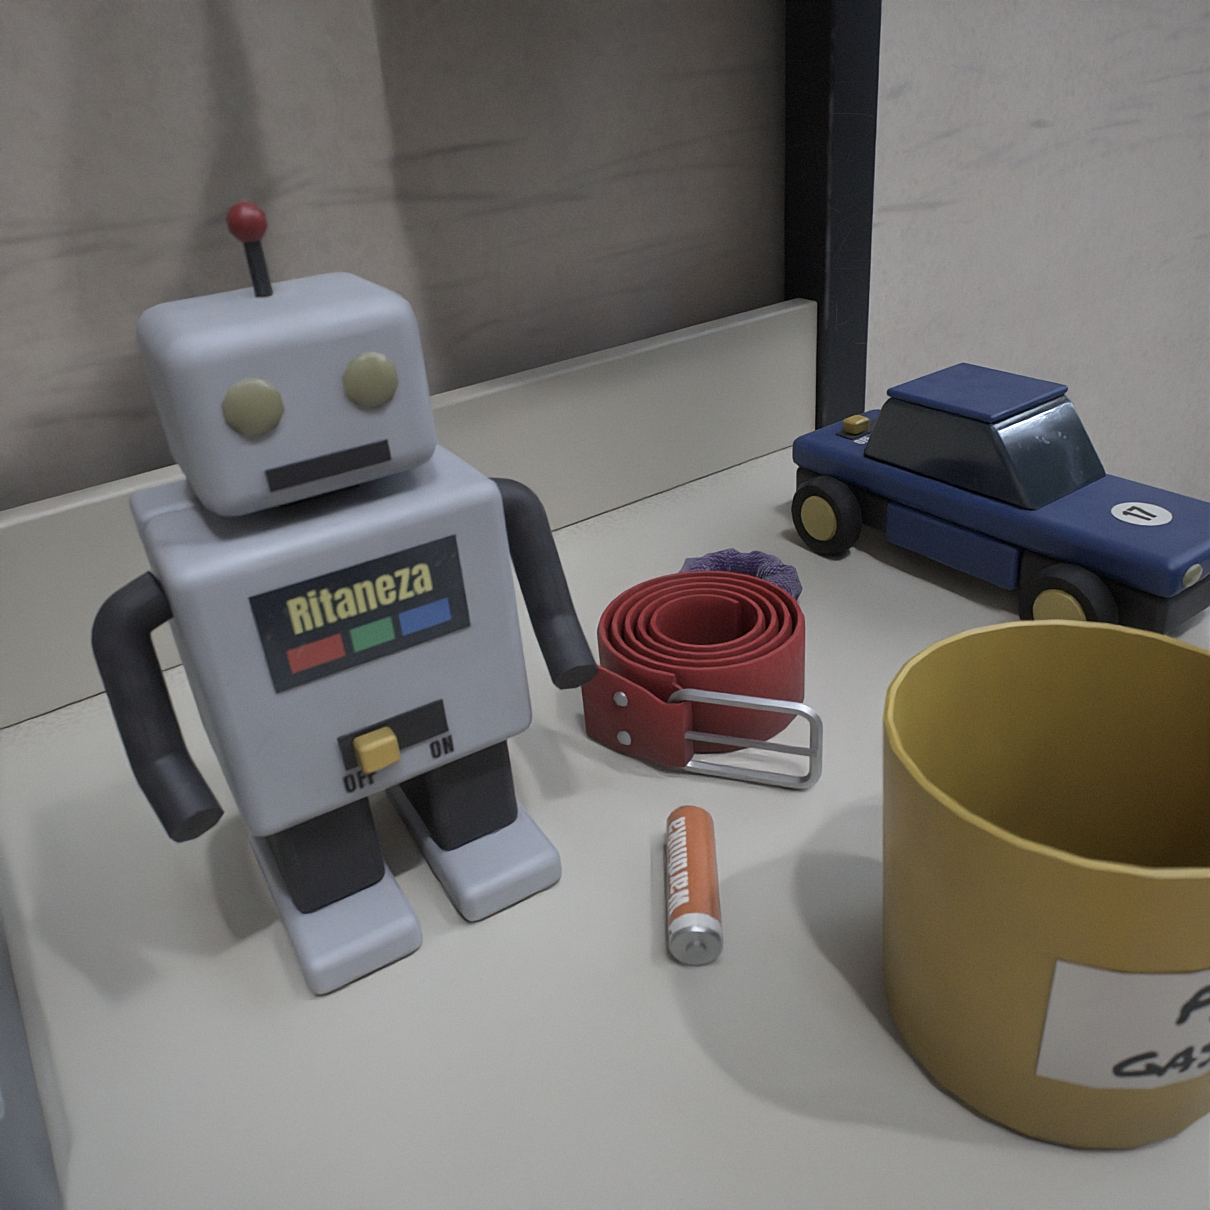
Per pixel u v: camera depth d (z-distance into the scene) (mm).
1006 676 253
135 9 368
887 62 577
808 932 277
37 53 357
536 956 277
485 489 249
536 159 477
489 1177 224
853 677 381
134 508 255
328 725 250
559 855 297
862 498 454
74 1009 274
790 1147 225
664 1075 243
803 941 274
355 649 245
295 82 407
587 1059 248
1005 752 262
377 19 416
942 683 246
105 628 230
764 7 518
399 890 287
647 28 485
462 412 460
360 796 263
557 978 270
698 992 263
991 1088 219
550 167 483
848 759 340
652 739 335
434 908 296
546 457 494
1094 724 254
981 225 671
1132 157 738
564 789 338
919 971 223
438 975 274
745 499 530
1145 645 239
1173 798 247
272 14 394
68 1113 246
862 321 577
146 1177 231
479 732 274
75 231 382
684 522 511
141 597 232
